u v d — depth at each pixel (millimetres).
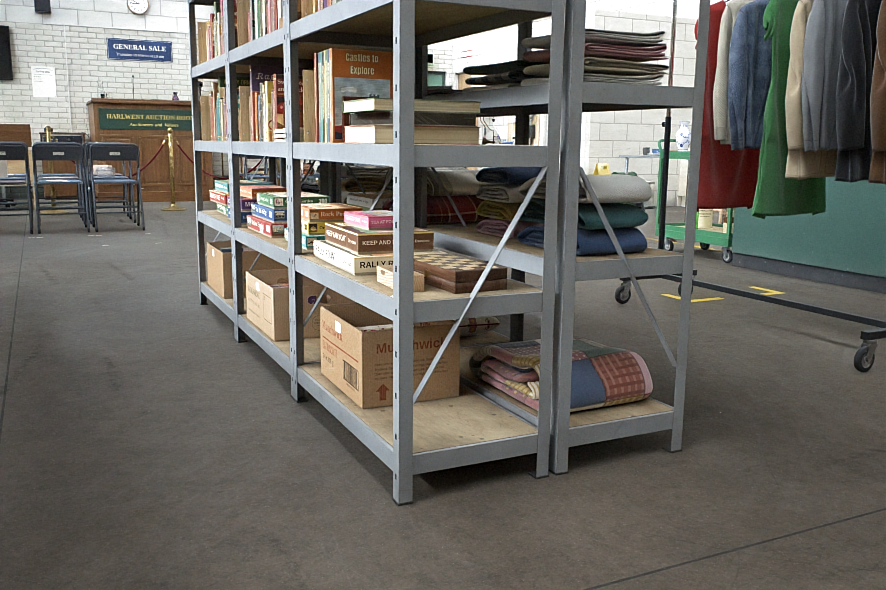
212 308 4235
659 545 1786
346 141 2237
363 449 2322
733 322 4049
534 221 2354
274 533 1819
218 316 4045
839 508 1979
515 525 1871
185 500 1980
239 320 3485
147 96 12217
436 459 1992
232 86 3373
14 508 1927
